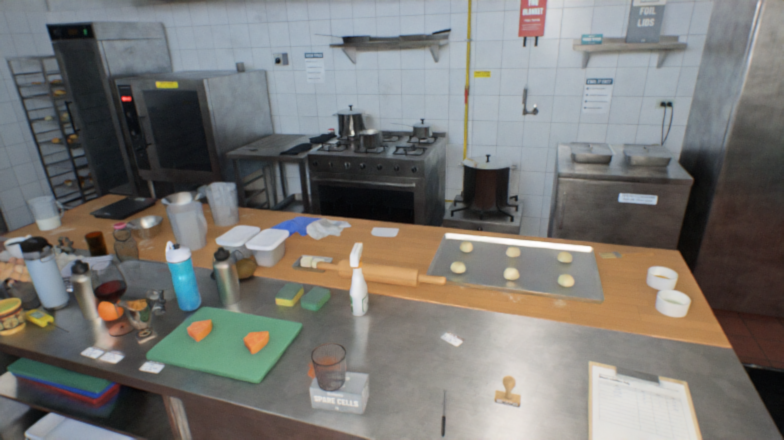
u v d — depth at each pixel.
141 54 4.009
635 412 1.060
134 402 1.619
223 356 1.281
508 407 1.093
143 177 3.915
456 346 1.309
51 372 1.694
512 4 3.264
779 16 2.172
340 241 1.993
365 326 1.414
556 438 1.007
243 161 3.858
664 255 1.767
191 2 4.073
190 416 1.267
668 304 1.394
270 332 1.378
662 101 3.186
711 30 2.838
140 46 3.991
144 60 4.045
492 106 3.578
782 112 2.310
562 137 3.498
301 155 3.422
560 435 1.014
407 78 3.709
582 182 2.764
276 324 1.415
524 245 1.886
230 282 1.523
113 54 3.751
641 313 1.424
